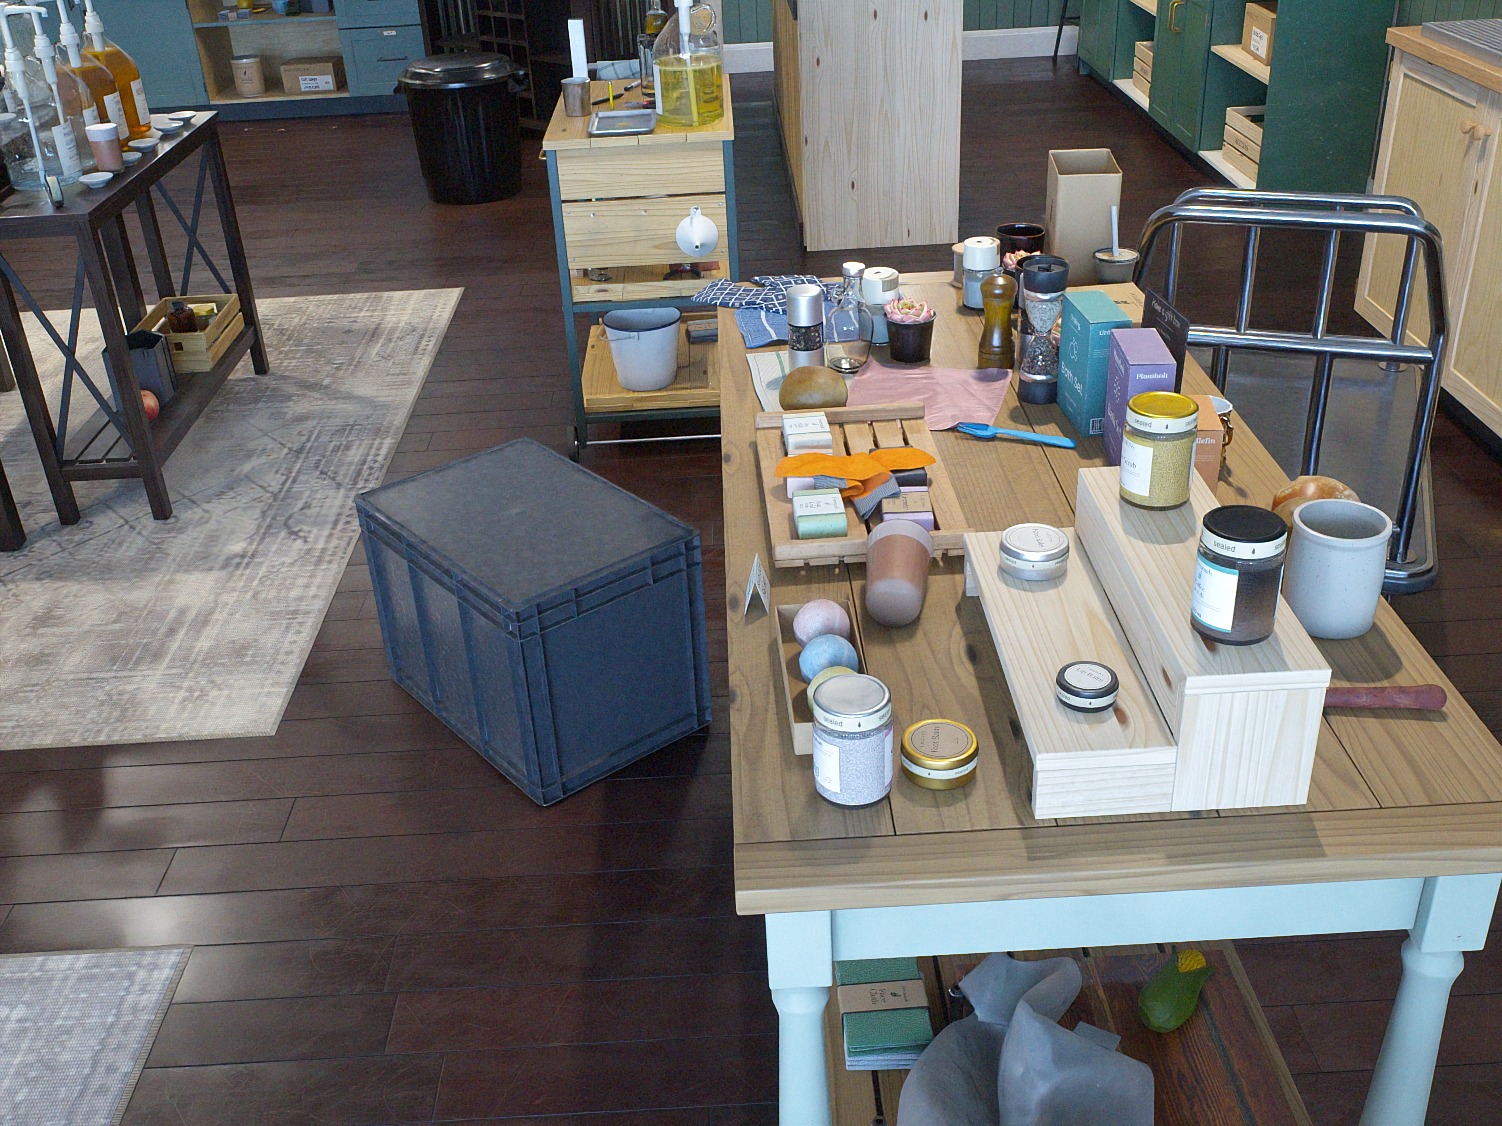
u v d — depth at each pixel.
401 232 5.934
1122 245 5.343
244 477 3.965
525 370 4.556
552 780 2.669
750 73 8.373
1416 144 3.938
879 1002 1.858
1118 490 1.513
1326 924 1.353
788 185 6.124
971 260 2.356
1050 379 2.044
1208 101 5.920
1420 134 3.912
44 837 2.672
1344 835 1.247
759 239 5.618
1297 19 5.104
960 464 1.906
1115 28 7.155
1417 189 3.947
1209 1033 1.850
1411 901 1.342
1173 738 1.261
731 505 1.836
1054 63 8.208
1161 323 2.032
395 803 2.709
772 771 1.362
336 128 7.654
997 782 1.332
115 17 7.613
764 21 8.282
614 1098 2.096
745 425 2.046
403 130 7.537
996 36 8.347
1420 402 2.579
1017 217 5.705
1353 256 5.114
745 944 2.350
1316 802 1.286
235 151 7.313
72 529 3.743
